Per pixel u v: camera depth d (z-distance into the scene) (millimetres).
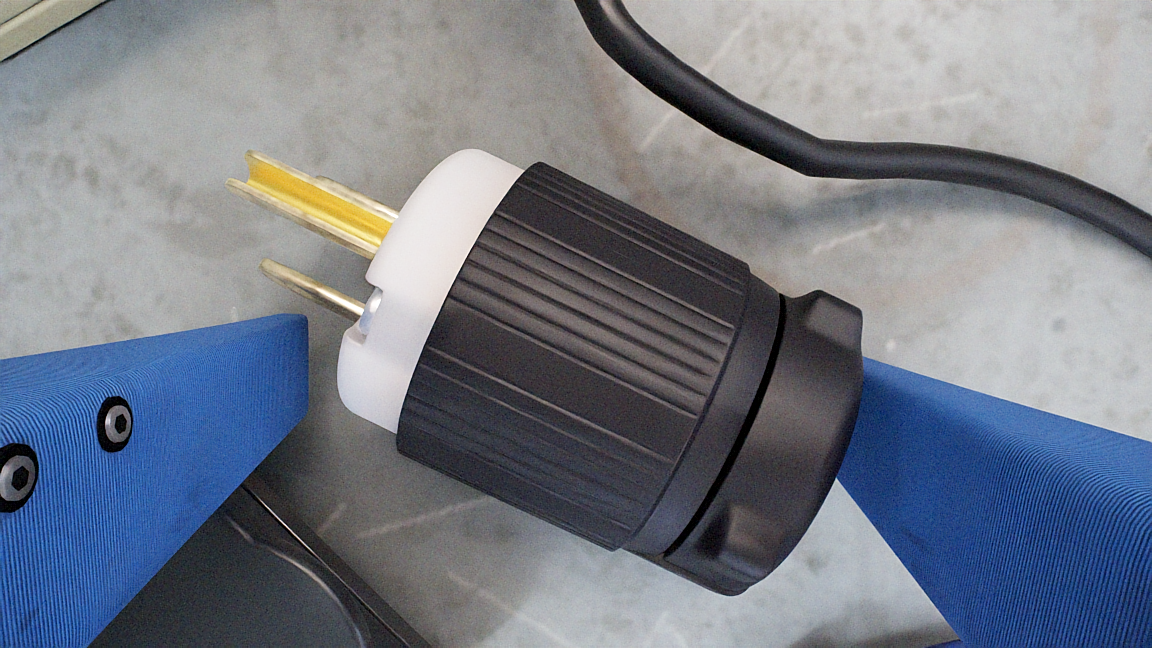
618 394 72
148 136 113
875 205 107
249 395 80
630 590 113
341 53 110
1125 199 105
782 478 73
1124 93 104
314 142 112
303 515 115
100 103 113
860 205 108
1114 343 107
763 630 112
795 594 112
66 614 51
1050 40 105
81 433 51
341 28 110
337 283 113
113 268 115
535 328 72
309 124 111
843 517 110
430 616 115
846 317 81
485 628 115
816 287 109
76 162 114
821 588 111
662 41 108
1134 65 104
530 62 109
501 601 114
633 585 113
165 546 64
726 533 74
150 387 60
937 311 108
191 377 67
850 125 107
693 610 113
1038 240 106
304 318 97
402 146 111
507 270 73
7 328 116
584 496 76
